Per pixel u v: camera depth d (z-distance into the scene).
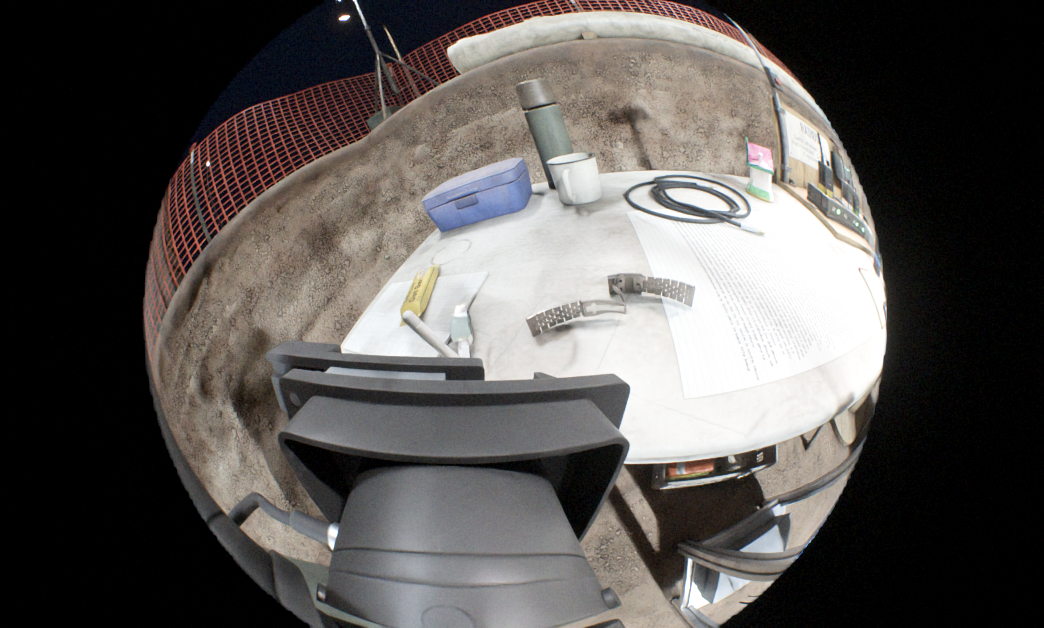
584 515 0.058
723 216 0.224
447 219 0.476
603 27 0.456
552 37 0.611
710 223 0.239
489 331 0.236
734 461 0.449
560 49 0.536
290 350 0.062
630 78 0.558
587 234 0.306
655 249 0.240
